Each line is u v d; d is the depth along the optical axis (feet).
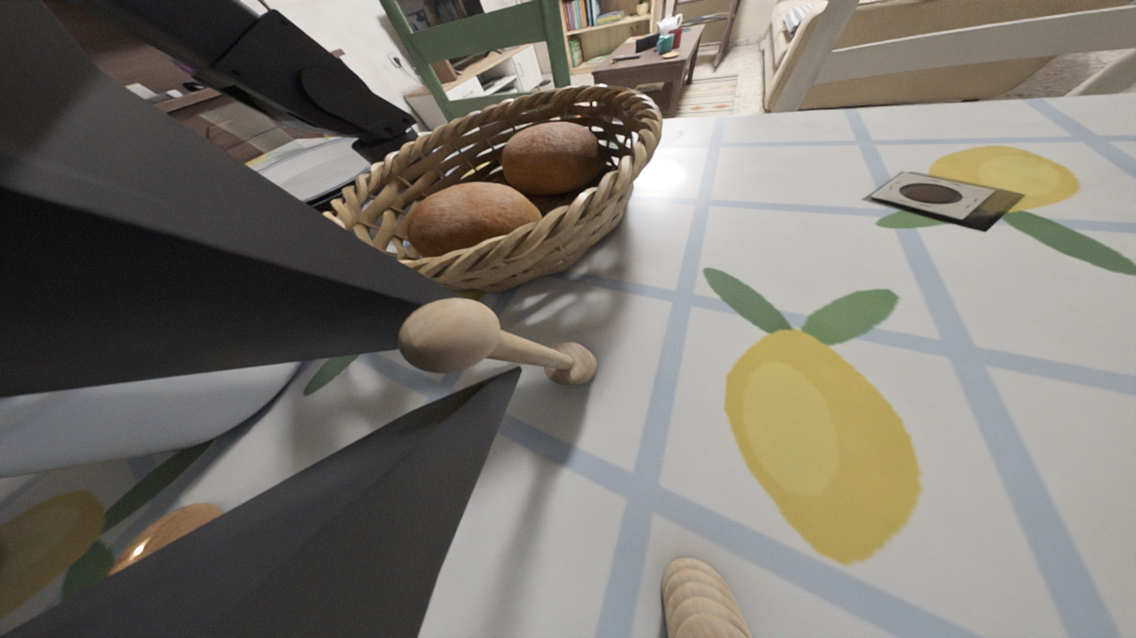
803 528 0.246
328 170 1.123
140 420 0.327
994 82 3.269
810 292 0.394
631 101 0.539
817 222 0.478
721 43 6.816
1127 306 0.308
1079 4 2.605
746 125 0.759
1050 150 0.483
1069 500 0.227
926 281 0.372
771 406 0.312
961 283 0.361
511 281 0.457
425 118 6.894
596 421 0.337
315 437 0.396
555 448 0.327
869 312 0.359
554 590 0.251
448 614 0.254
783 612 0.218
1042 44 0.963
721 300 0.414
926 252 0.400
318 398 0.440
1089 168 0.441
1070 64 4.245
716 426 0.309
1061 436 0.252
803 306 0.383
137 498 0.388
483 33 1.441
